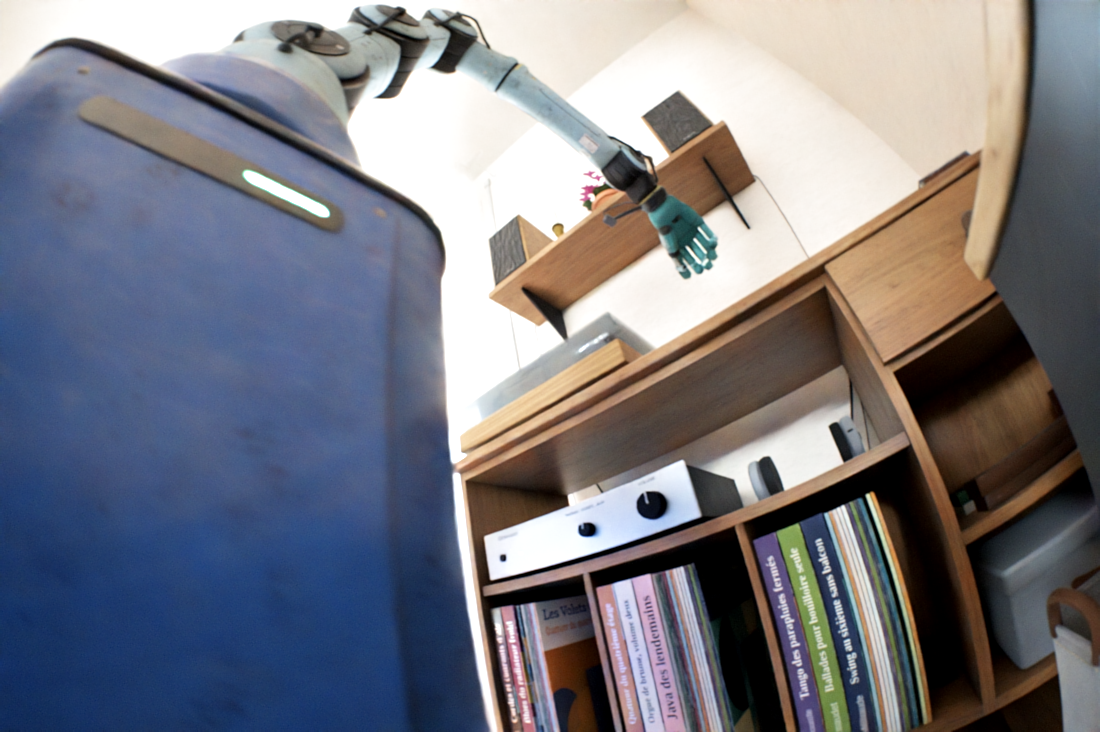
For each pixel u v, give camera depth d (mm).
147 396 65
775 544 465
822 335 624
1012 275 122
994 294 329
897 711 277
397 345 135
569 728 567
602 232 1150
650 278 1214
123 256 69
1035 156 70
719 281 1060
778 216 989
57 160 54
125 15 802
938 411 582
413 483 115
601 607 592
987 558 343
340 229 134
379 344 125
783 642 410
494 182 2019
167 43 1035
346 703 66
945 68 397
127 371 63
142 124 80
